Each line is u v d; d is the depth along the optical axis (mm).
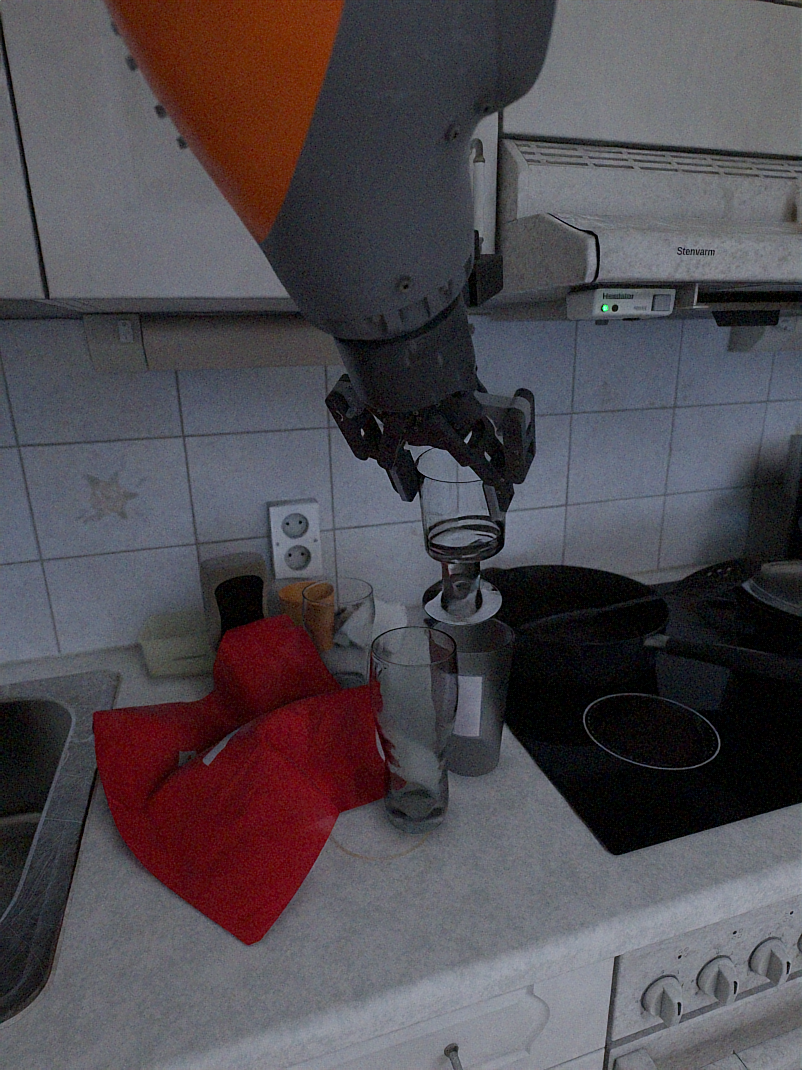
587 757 672
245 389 892
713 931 570
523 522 1088
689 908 504
